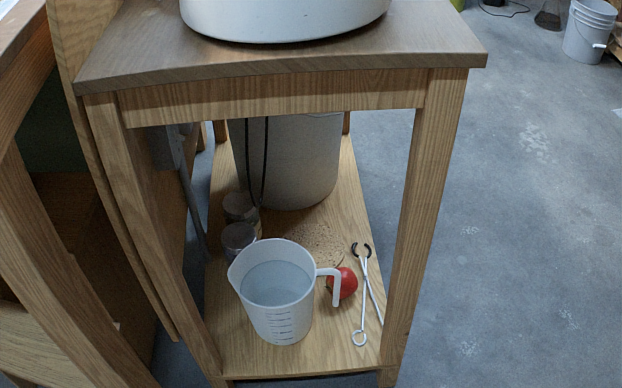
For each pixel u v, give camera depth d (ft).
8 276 1.157
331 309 3.240
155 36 1.433
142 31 1.462
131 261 1.813
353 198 4.037
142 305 3.099
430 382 3.317
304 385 3.201
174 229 2.594
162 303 2.128
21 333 2.257
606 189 5.065
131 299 2.896
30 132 2.640
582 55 7.186
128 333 2.753
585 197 4.937
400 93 1.609
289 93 1.521
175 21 1.520
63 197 2.280
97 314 1.637
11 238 1.052
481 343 3.595
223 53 1.359
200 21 1.334
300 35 1.344
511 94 6.270
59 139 2.763
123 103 1.388
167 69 1.289
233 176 4.087
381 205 4.598
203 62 1.316
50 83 2.459
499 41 7.427
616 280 4.130
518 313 3.824
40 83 1.186
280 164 3.482
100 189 1.522
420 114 1.721
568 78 6.816
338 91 1.555
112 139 1.434
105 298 2.460
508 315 3.805
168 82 1.319
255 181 3.659
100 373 1.684
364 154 5.108
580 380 3.355
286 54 1.373
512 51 7.219
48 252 1.276
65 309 1.335
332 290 3.249
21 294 1.231
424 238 2.114
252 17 1.277
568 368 3.440
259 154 3.426
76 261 2.123
